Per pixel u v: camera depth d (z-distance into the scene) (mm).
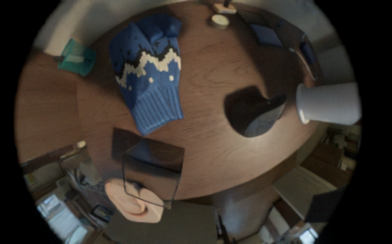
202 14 141
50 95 77
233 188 1015
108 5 67
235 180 181
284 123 165
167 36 135
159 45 140
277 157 174
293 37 127
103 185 1076
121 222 450
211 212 886
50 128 79
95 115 171
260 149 172
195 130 170
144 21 133
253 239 1076
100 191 1108
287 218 492
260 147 172
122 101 167
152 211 146
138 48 127
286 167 986
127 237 325
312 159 768
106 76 161
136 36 124
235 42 150
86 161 407
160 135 172
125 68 143
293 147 171
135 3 106
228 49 152
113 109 169
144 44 127
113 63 144
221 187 183
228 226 1151
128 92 145
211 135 171
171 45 140
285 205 789
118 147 177
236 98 163
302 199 366
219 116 167
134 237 358
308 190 386
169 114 145
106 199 1130
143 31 136
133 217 148
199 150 174
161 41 139
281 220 572
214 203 1048
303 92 136
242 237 1309
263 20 129
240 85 160
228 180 181
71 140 153
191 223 699
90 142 180
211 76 160
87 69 155
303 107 140
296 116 162
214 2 132
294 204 410
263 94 160
